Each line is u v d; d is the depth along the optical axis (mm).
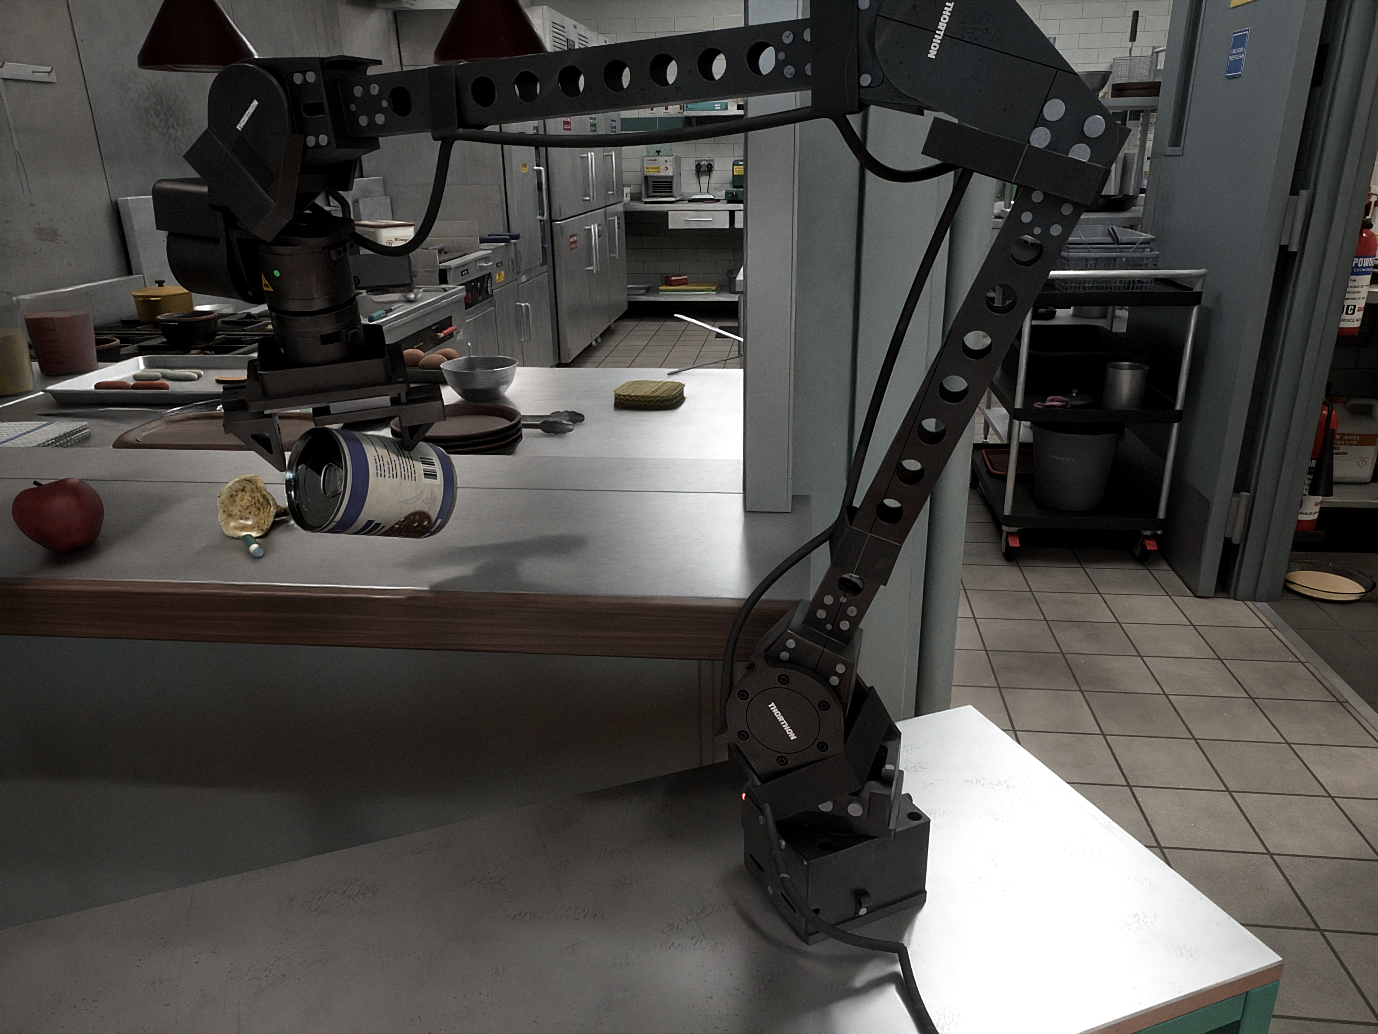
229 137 600
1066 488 3271
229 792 1274
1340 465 3337
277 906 700
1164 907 687
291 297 647
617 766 1198
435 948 661
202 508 1040
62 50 2932
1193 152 3131
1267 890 1851
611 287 6996
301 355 670
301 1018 610
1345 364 3623
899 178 551
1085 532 3535
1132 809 2076
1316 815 2052
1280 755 2250
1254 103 2716
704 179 8077
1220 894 1842
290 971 645
